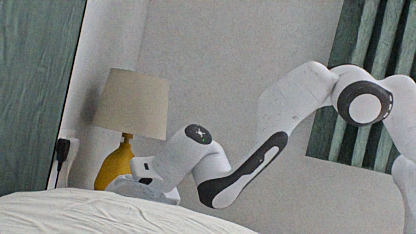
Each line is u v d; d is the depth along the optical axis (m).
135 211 0.566
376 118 1.032
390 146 1.648
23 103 0.835
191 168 1.137
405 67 1.627
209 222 0.627
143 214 0.559
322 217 1.831
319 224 1.831
